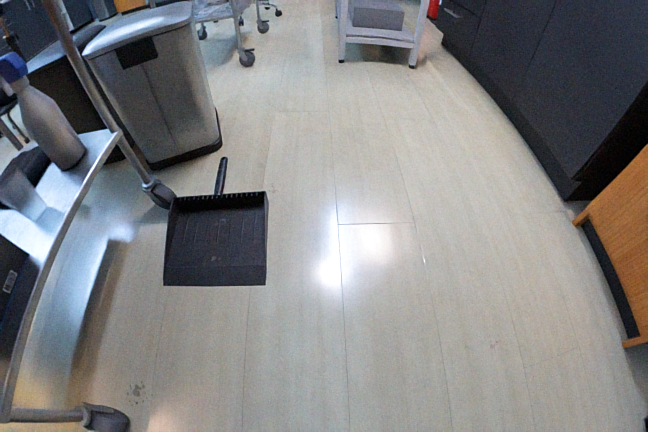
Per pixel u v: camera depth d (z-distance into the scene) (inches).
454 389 15.60
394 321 19.04
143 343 17.06
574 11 17.77
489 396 14.94
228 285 20.59
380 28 43.14
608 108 16.84
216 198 23.71
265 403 15.30
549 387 14.51
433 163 29.51
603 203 19.34
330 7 74.95
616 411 11.59
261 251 22.42
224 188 26.82
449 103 38.11
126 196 26.07
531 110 28.66
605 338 16.01
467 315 19.04
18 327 7.86
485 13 34.18
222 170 25.24
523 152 31.79
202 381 15.88
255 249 22.52
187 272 20.88
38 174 14.12
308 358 17.39
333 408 15.23
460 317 18.98
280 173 28.12
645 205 14.23
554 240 23.09
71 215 12.71
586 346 15.96
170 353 16.87
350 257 22.39
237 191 26.59
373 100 37.33
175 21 17.35
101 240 22.50
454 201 26.17
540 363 15.87
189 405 14.69
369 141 31.50
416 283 20.91
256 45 51.71
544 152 29.62
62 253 21.17
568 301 18.86
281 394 15.75
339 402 15.48
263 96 37.75
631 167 15.65
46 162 14.91
